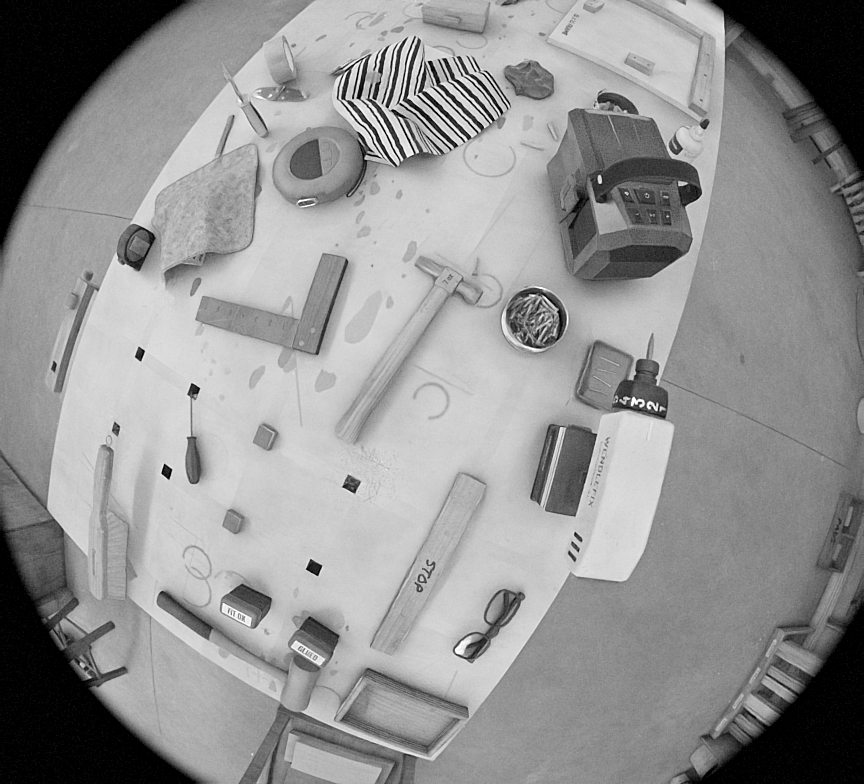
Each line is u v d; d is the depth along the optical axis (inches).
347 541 23.55
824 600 54.16
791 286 58.95
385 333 24.14
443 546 23.01
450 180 24.64
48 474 56.86
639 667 55.54
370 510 23.65
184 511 23.57
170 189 24.54
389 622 22.74
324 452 23.81
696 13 26.29
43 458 57.02
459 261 24.36
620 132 17.38
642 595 56.31
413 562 23.49
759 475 57.21
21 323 58.56
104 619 55.33
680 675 55.29
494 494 23.70
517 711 55.20
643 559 56.63
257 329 23.80
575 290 24.29
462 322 24.18
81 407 23.88
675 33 25.09
